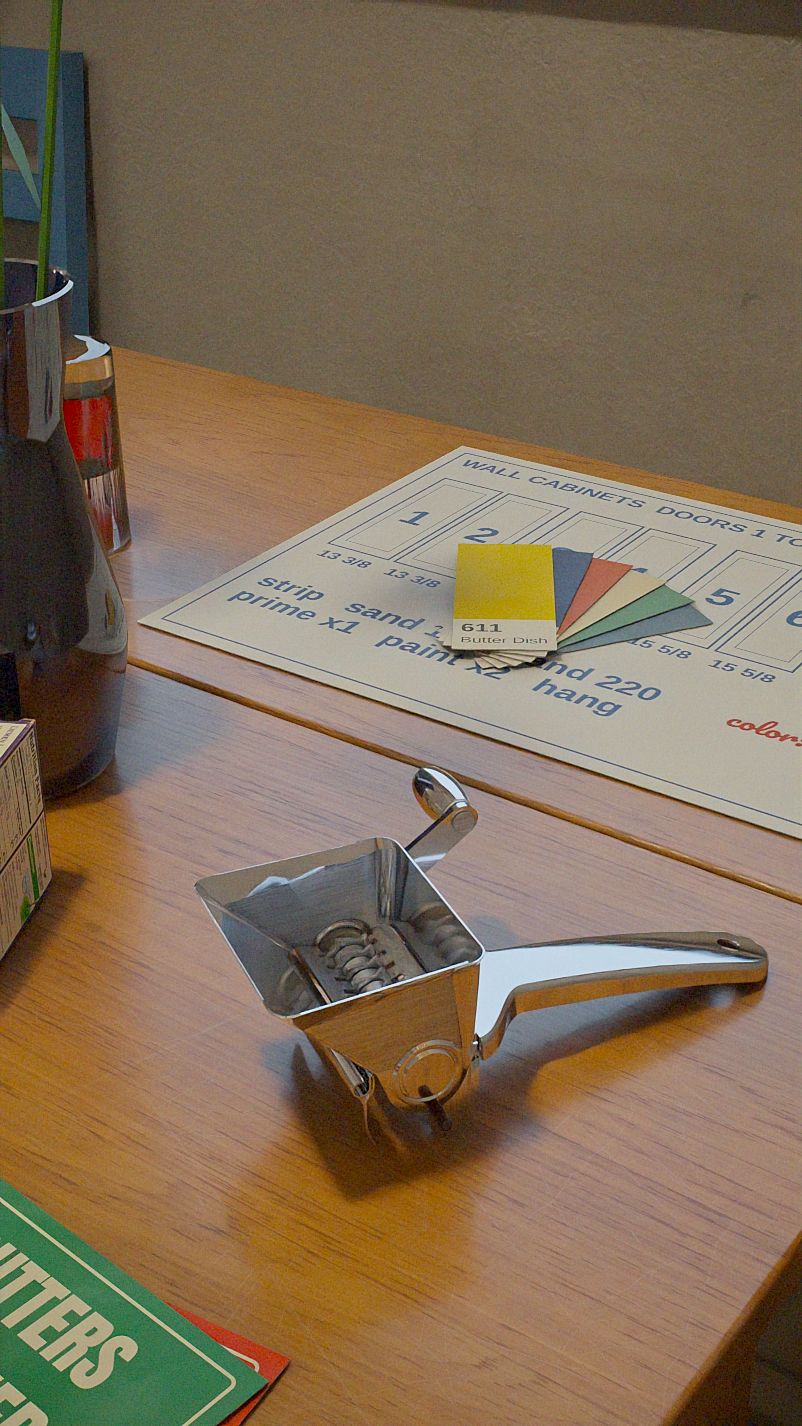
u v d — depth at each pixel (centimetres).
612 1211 55.4
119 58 167.2
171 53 163.3
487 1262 53.7
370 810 75.8
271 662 87.3
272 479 108.5
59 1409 48.7
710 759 78.8
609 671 86.1
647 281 144.0
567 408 153.4
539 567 95.1
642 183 140.8
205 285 172.2
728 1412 70.7
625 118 139.4
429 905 59.2
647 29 135.4
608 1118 59.1
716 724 81.5
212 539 100.7
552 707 83.0
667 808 75.6
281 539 100.6
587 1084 60.6
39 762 68.7
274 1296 52.6
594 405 151.7
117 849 73.4
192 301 174.0
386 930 62.3
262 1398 49.4
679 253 141.3
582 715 82.4
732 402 143.8
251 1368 49.9
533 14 140.5
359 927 62.4
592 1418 48.6
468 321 155.8
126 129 170.2
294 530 101.7
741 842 73.3
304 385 169.8
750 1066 61.2
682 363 145.1
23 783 67.2
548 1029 63.1
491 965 61.0
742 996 64.5
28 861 68.3
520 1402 49.2
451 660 87.3
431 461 110.8
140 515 103.8
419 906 60.0
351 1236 54.7
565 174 144.5
